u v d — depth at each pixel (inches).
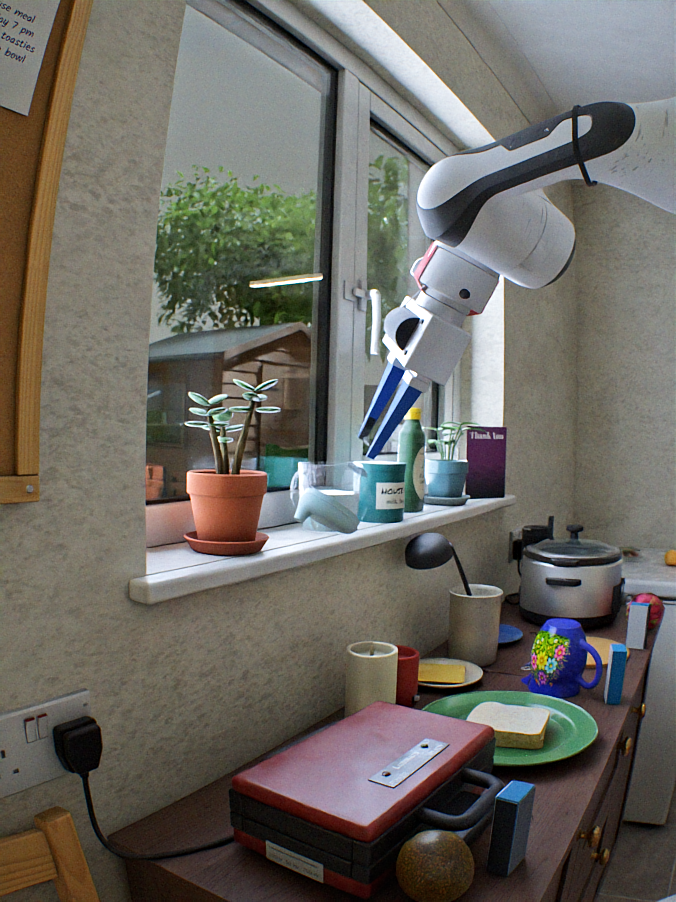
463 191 23.97
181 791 29.33
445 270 29.74
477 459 64.66
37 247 21.75
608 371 99.19
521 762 31.10
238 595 33.36
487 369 69.52
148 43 25.91
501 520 69.51
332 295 49.77
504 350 68.88
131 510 27.20
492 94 66.92
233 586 33.02
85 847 23.85
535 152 21.62
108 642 25.96
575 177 21.32
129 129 25.71
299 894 21.41
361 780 24.30
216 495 32.75
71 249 23.85
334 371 49.68
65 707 23.34
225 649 32.47
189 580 28.33
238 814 24.04
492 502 62.58
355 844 20.85
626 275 97.35
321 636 40.14
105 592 25.91
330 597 40.93
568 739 34.05
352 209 50.75
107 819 25.12
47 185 21.80
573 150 20.22
